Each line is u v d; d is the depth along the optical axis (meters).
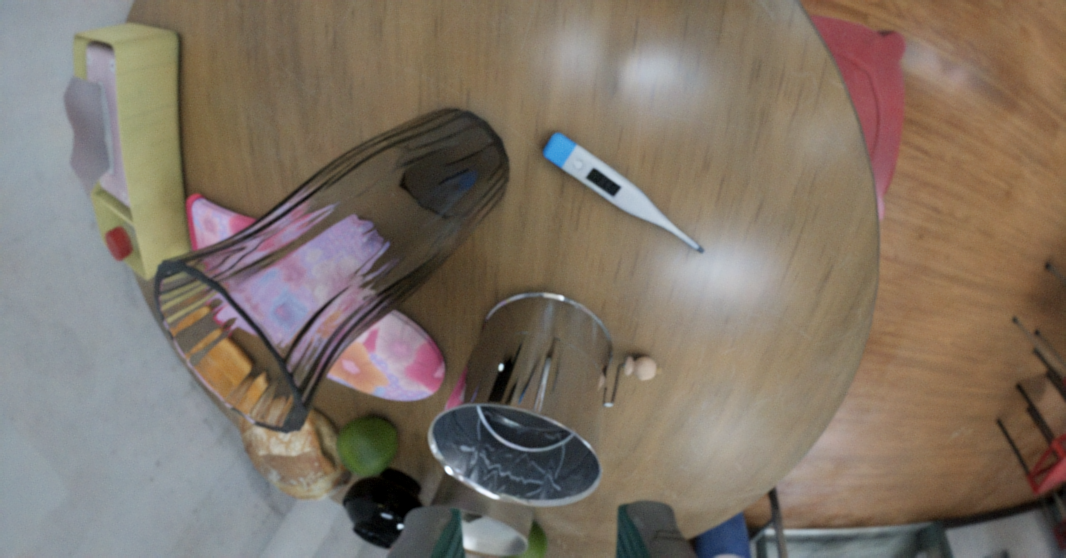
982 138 0.661
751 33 0.190
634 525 0.077
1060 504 0.889
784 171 0.223
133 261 0.344
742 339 0.288
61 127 0.318
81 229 0.387
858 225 0.223
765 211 0.238
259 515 0.859
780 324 0.274
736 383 0.310
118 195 0.298
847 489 1.421
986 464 1.164
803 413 0.310
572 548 0.530
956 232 0.805
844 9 0.667
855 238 0.228
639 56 0.214
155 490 0.530
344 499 0.458
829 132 0.203
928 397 1.084
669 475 0.389
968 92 0.627
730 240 0.254
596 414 0.241
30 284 0.302
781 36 0.186
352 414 0.468
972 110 0.642
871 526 1.554
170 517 0.557
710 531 1.424
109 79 0.228
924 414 1.124
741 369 0.302
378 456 0.401
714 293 0.275
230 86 0.281
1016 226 0.710
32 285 0.306
